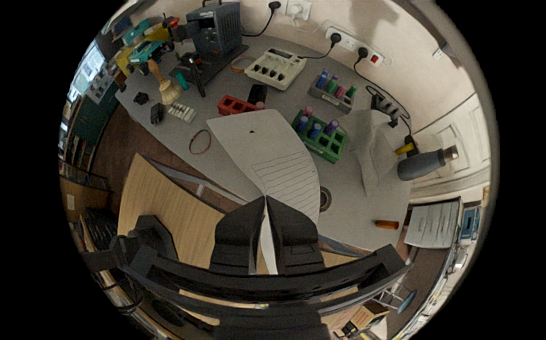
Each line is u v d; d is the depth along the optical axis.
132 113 0.292
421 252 0.852
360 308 0.792
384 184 0.318
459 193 0.402
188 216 0.306
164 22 0.267
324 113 0.353
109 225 0.452
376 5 0.149
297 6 0.261
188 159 0.281
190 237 0.290
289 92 0.359
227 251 0.056
